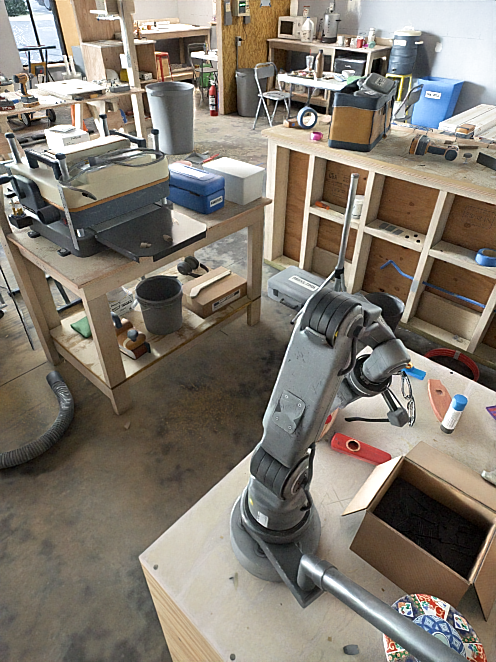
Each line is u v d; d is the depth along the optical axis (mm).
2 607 1519
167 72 7900
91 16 5392
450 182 2114
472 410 957
